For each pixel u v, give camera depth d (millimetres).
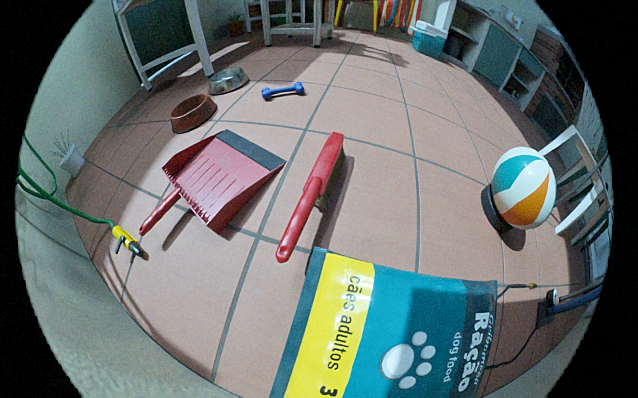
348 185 363
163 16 622
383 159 402
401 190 361
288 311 251
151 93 734
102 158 453
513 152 227
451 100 637
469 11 675
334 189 358
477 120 576
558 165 643
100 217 308
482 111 653
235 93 565
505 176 243
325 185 293
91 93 392
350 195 352
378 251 299
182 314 231
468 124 538
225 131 446
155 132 483
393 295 184
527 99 917
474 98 740
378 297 185
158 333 202
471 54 1070
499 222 293
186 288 255
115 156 443
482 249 292
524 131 710
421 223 324
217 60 868
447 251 295
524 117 981
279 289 268
